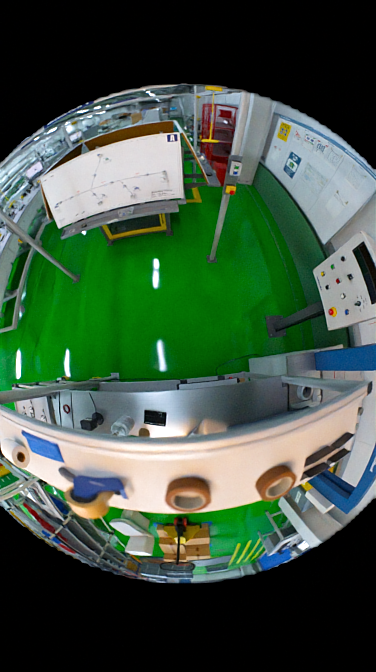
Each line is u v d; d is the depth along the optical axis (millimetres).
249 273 1922
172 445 279
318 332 1665
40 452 310
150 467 321
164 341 1801
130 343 1801
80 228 1103
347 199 590
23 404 869
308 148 534
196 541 962
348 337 1177
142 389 1567
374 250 326
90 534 793
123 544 1089
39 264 2041
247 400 885
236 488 304
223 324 1823
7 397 387
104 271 1954
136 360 1771
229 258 1957
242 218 2087
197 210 2113
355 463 661
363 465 512
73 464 314
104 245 2029
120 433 716
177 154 709
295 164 951
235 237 2017
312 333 1792
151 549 685
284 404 872
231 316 1836
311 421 282
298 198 1293
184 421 871
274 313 1838
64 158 660
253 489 300
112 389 1567
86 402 888
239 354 1769
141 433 809
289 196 1508
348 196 552
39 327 1851
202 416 875
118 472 316
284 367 962
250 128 928
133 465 322
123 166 739
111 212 1083
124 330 1825
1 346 1812
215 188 2231
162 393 899
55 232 2156
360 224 667
